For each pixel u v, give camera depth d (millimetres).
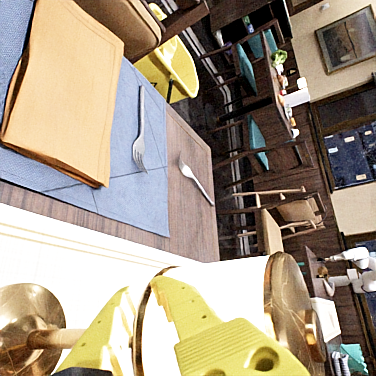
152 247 460
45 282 292
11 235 273
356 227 3066
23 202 293
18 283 259
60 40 375
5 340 231
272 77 2563
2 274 259
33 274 283
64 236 323
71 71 375
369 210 3061
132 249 415
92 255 350
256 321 124
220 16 3833
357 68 3658
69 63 376
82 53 400
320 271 2104
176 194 569
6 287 249
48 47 354
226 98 4002
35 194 306
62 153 324
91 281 341
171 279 116
